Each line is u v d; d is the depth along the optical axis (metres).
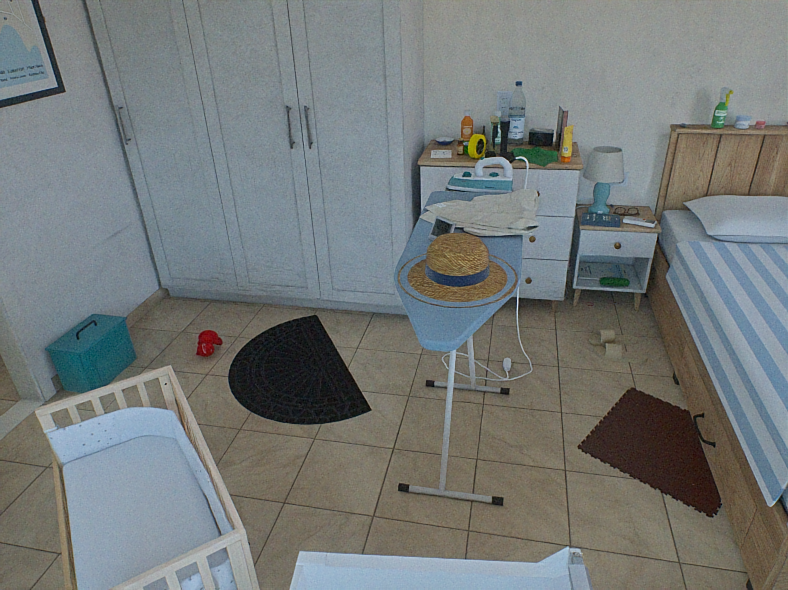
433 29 2.942
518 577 1.199
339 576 1.245
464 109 3.104
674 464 2.135
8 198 2.347
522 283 3.050
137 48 2.705
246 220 3.042
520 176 2.773
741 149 2.867
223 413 2.490
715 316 2.119
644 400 2.461
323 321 3.143
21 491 2.136
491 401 2.500
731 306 2.141
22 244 2.430
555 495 2.036
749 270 2.398
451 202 2.185
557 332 2.967
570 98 2.967
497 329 3.012
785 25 2.628
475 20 2.882
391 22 2.413
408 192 2.868
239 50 2.611
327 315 3.199
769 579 1.577
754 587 1.646
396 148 2.674
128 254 3.105
